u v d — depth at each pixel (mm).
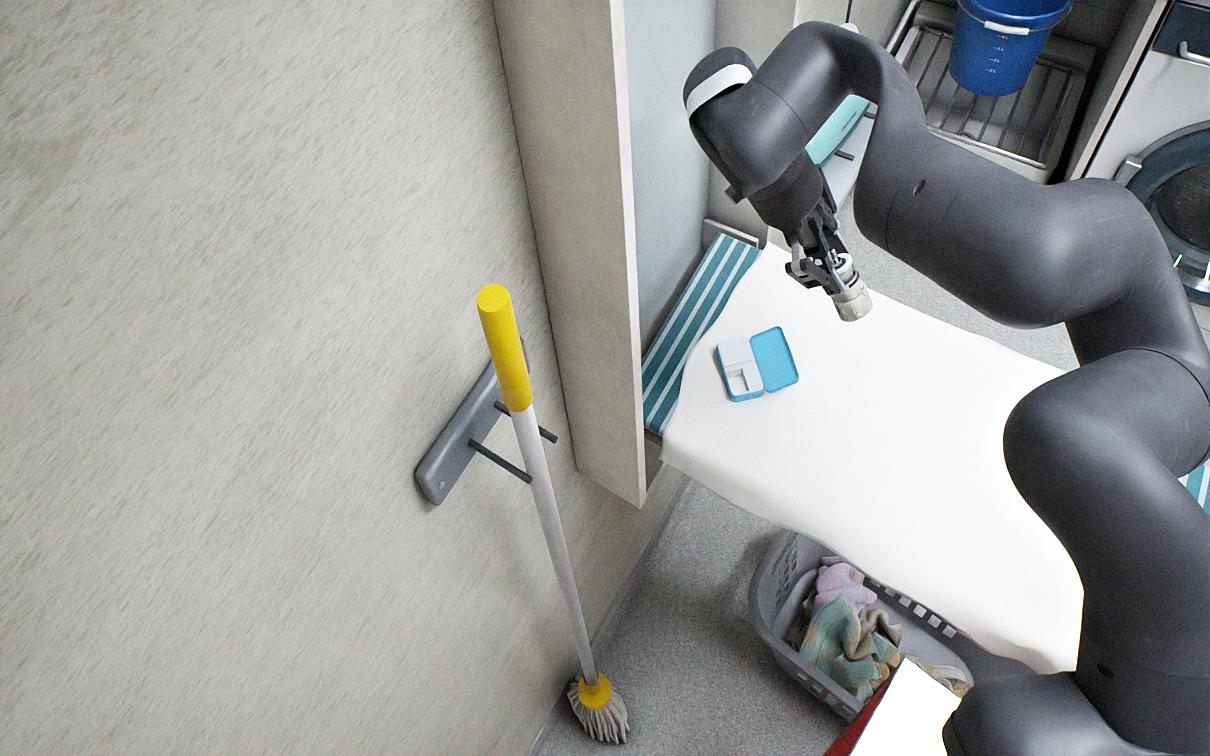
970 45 1991
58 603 479
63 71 368
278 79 478
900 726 826
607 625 1786
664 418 1075
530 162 741
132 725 577
